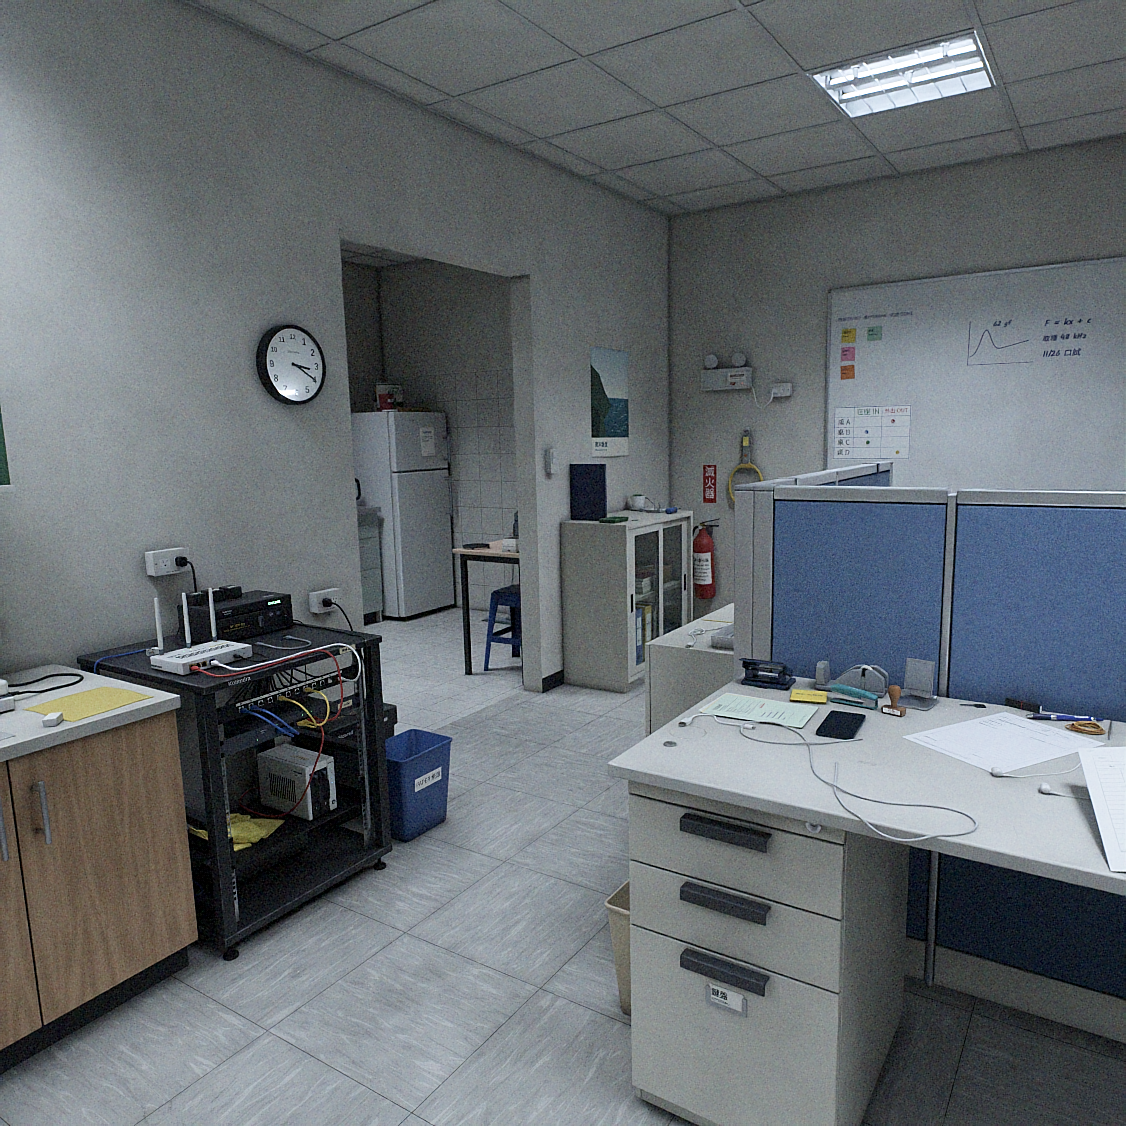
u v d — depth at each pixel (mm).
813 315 4827
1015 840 1225
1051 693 1781
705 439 5300
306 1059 1845
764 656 2122
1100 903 1788
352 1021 1962
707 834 1470
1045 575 1755
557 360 4315
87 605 2419
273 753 2565
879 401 4687
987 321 4341
